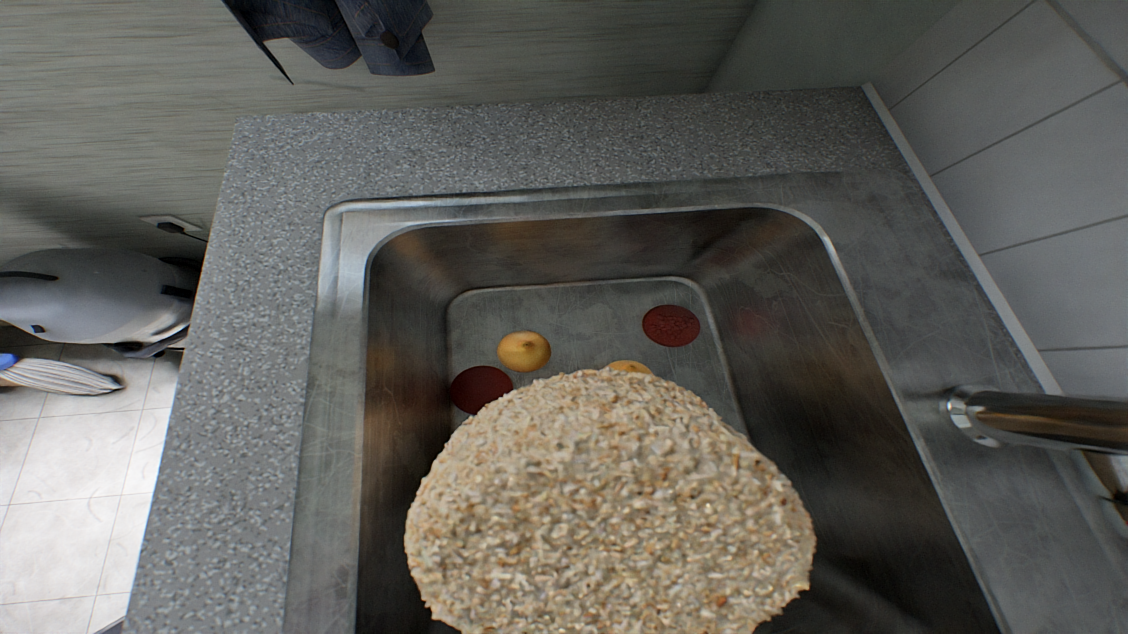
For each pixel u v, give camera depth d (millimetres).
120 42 432
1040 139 215
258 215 262
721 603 168
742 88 490
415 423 286
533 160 283
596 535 159
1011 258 235
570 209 264
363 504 202
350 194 270
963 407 210
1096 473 163
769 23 427
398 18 328
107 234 912
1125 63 183
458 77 520
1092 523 196
